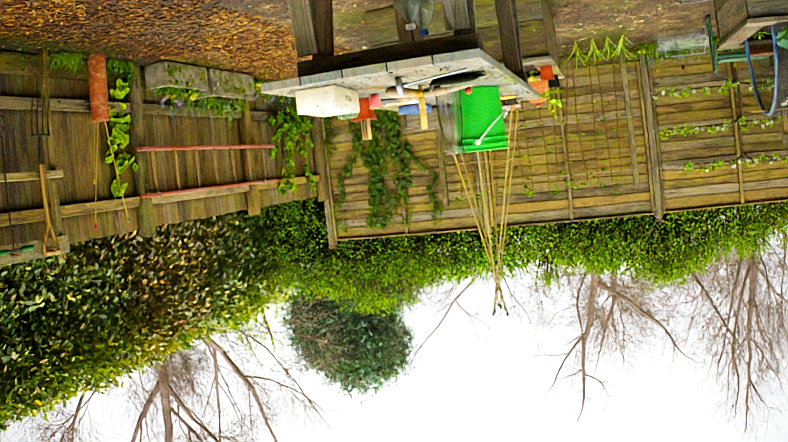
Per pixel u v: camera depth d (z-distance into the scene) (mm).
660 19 5276
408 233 7750
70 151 4139
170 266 6965
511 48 2560
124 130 4639
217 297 7840
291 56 5447
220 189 5809
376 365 18620
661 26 5612
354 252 9139
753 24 3096
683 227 7365
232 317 8625
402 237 8666
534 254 8406
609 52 6915
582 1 4423
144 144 4779
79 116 4242
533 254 8840
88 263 5781
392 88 1838
